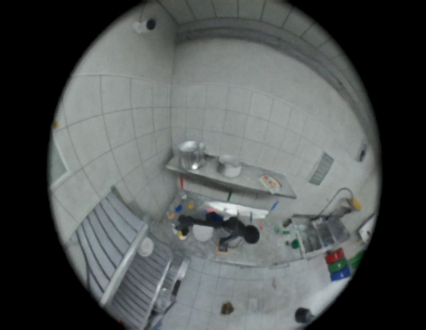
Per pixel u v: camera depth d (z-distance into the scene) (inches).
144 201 25.00
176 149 37.78
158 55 12.47
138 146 19.72
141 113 17.39
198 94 24.79
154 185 30.00
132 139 17.07
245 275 37.69
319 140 19.74
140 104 15.91
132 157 18.32
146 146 22.88
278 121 23.10
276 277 32.09
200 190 47.30
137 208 21.63
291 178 31.39
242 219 42.15
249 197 42.08
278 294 21.09
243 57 15.57
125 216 9.48
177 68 20.24
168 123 30.71
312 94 13.65
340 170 19.02
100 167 9.24
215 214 39.39
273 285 27.79
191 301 22.18
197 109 27.59
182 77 22.07
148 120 20.75
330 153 19.25
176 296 21.18
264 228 37.70
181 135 33.89
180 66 19.78
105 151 10.04
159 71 16.31
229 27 9.05
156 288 9.69
